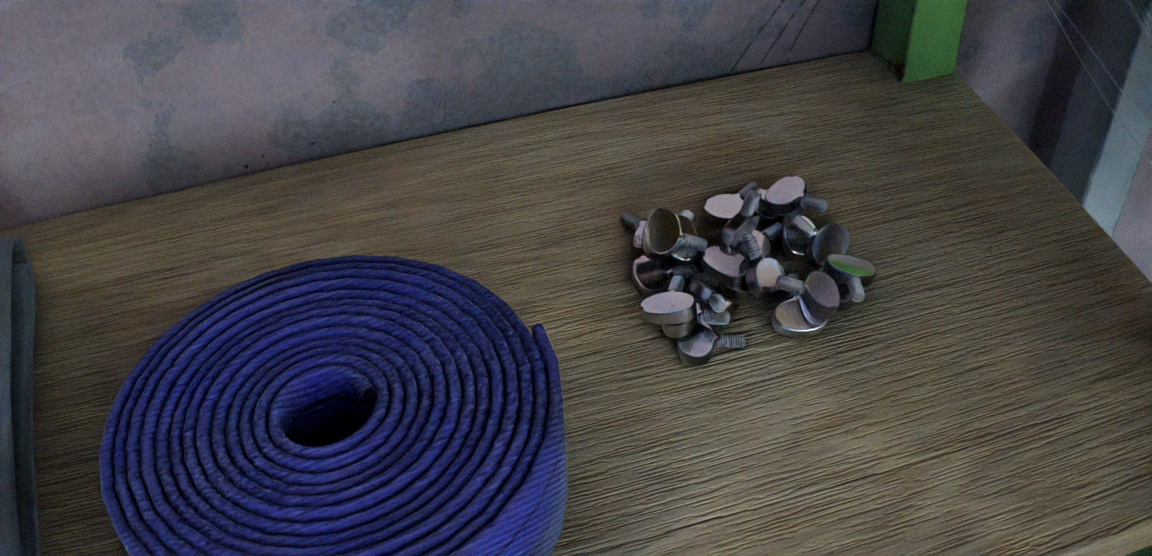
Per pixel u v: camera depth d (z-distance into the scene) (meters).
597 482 0.427
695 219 0.535
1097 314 0.483
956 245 0.518
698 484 0.425
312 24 0.528
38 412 0.455
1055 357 0.465
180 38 0.511
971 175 0.555
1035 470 0.424
